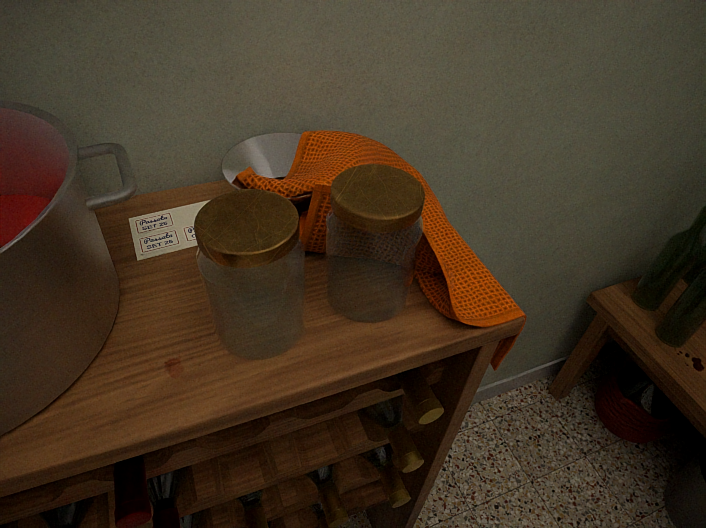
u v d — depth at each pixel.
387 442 0.675
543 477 1.301
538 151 0.798
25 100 0.460
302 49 0.533
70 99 0.476
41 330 0.329
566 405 1.469
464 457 1.333
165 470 0.496
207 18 0.474
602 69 0.725
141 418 0.365
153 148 0.545
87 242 0.368
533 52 0.655
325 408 0.549
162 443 0.367
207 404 0.377
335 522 0.666
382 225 0.364
